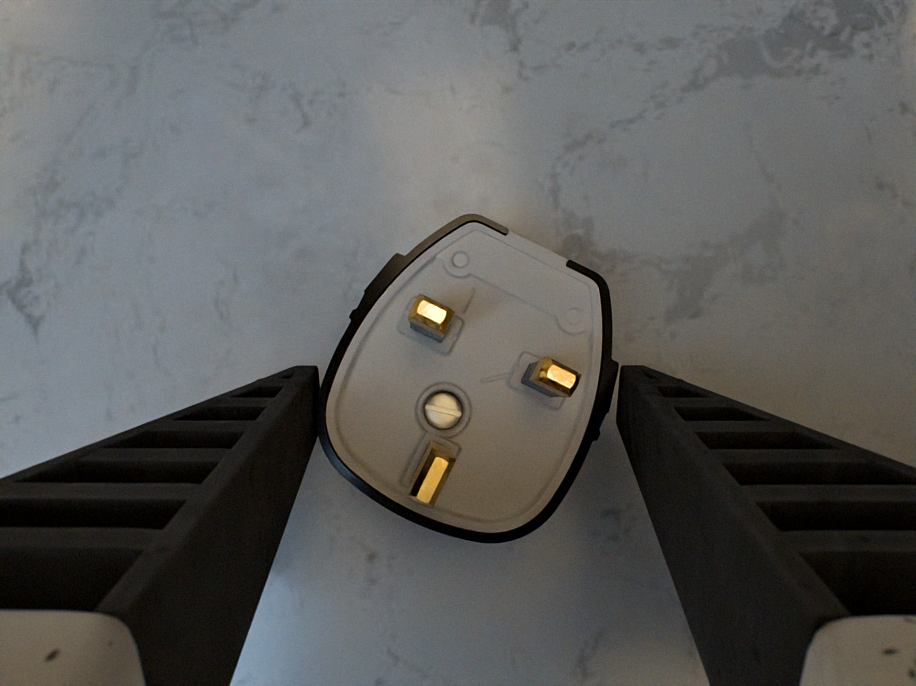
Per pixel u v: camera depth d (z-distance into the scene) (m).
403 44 0.150
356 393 0.121
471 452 0.121
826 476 0.082
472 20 0.152
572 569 0.142
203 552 0.069
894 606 0.064
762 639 0.062
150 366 0.142
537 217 0.148
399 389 0.121
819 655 0.052
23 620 0.053
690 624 0.083
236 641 0.079
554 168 0.150
